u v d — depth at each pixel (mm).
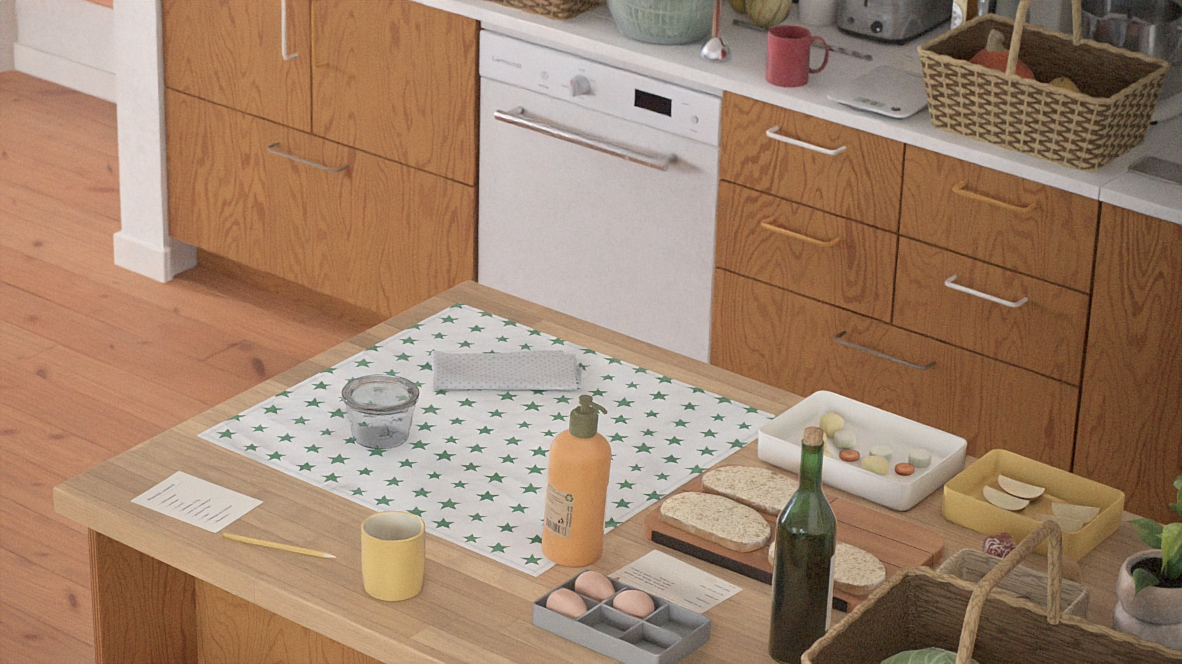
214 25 6459
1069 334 5271
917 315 5481
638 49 5716
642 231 5866
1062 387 5318
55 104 7830
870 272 5520
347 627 3746
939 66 5278
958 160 5306
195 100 6579
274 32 6344
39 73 8000
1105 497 3964
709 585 3821
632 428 4216
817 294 5620
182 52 6555
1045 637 3441
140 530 3957
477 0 5968
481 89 6020
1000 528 3914
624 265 5926
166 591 4281
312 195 6435
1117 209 5117
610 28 5823
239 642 4304
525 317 4548
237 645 4309
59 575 5617
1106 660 3399
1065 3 5685
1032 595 3768
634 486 4061
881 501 4007
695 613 3699
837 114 5437
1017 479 4053
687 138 5716
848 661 3429
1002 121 5244
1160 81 5236
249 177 6547
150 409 6239
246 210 6589
